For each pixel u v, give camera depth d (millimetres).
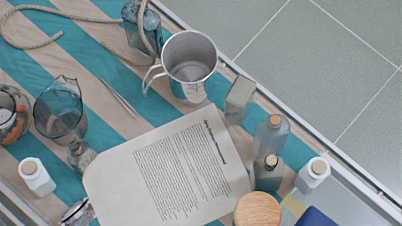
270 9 2636
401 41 2599
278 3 2642
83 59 1676
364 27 2614
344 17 2625
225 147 1619
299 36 2608
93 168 1604
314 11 2632
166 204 1588
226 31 2617
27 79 1665
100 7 1708
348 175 1602
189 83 1506
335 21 2621
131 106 1646
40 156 1619
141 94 1653
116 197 1593
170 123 1634
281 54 2592
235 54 2594
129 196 1593
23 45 1678
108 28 1694
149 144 1622
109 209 1586
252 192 1440
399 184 2469
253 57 2590
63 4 1711
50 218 1583
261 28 2618
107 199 1592
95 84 1660
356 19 2622
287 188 1594
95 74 1666
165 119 1637
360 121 2526
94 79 1663
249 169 1606
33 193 1598
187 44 1588
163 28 1693
